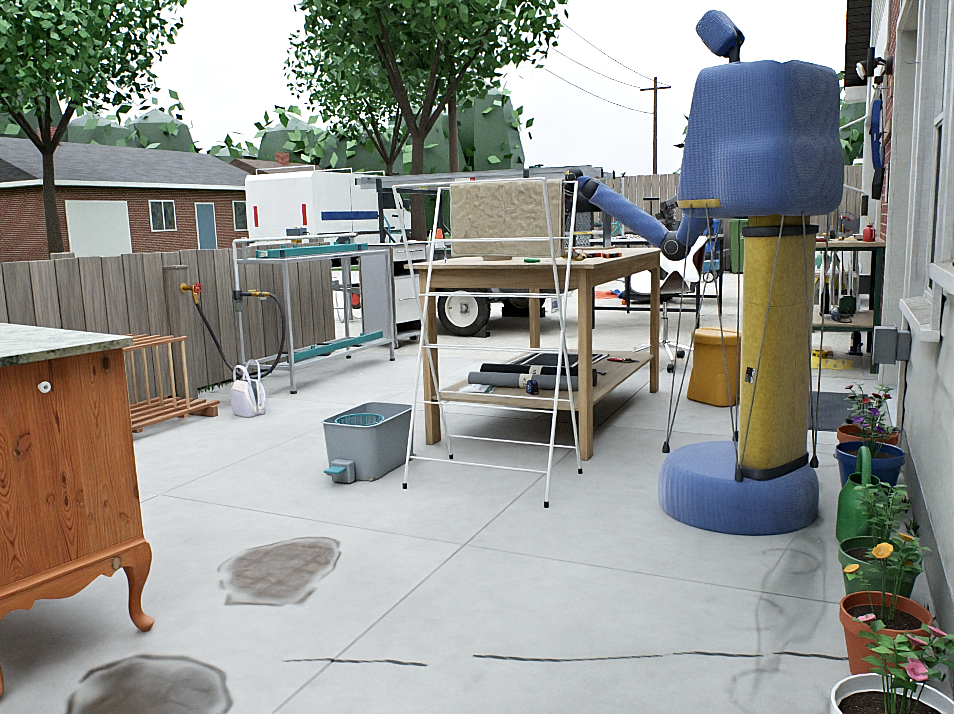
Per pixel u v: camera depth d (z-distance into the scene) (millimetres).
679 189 2628
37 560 1804
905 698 1338
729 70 2432
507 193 3153
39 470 1794
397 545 2587
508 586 2274
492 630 2031
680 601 2152
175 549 2600
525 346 6543
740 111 2411
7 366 1719
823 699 1692
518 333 7296
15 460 1747
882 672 1338
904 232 4516
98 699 1765
